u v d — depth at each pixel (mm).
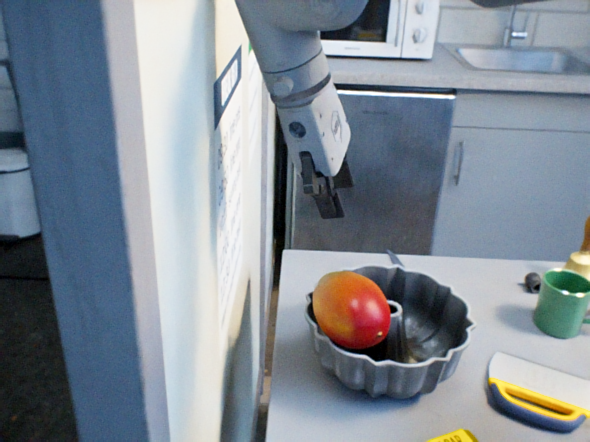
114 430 383
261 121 1454
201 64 590
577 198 2165
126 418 378
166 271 473
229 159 846
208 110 645
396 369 798
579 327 999
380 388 824
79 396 370
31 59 276
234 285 989
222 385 886
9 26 269
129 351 353
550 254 2275
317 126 646
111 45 275
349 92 1977
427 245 2229
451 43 2458
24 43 272
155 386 393
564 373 916
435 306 979
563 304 971
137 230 333
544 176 2130
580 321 990
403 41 2085
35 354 1998
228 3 768
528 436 807
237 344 1092
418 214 2172
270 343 2092
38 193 307
